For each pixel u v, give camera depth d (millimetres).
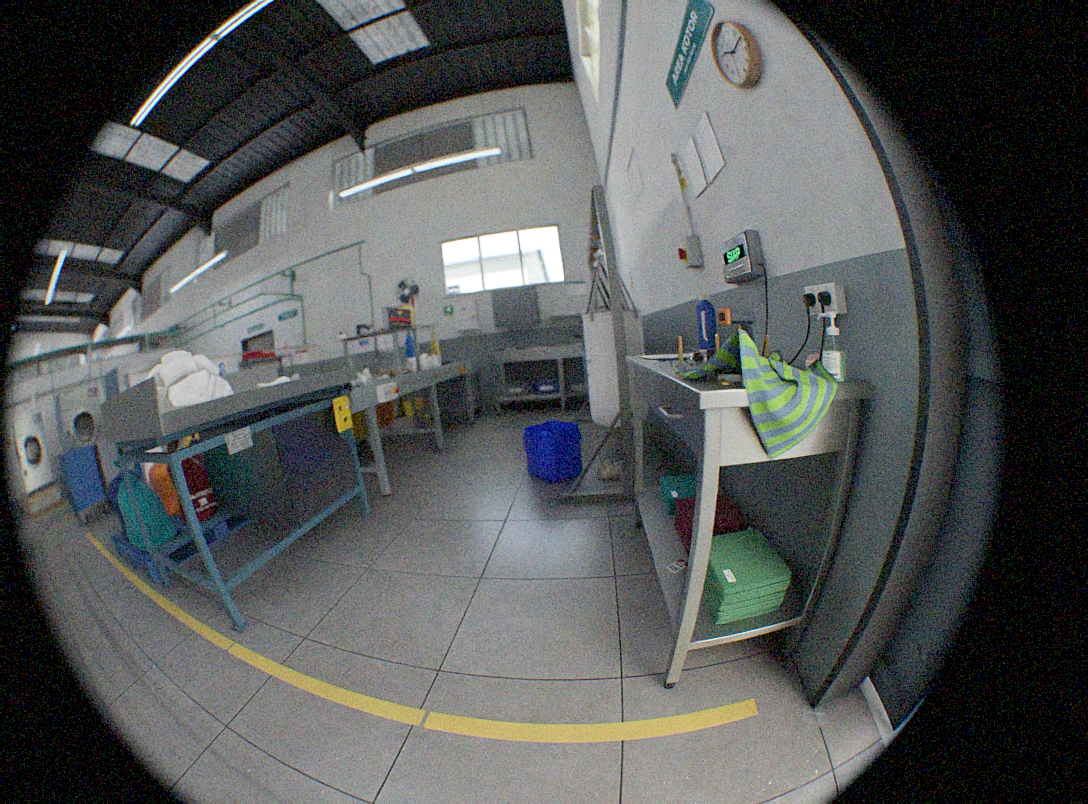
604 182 4483
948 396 299
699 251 1638
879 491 505
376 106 4896
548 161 5135
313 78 3435
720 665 862
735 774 434
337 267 6213
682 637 788
